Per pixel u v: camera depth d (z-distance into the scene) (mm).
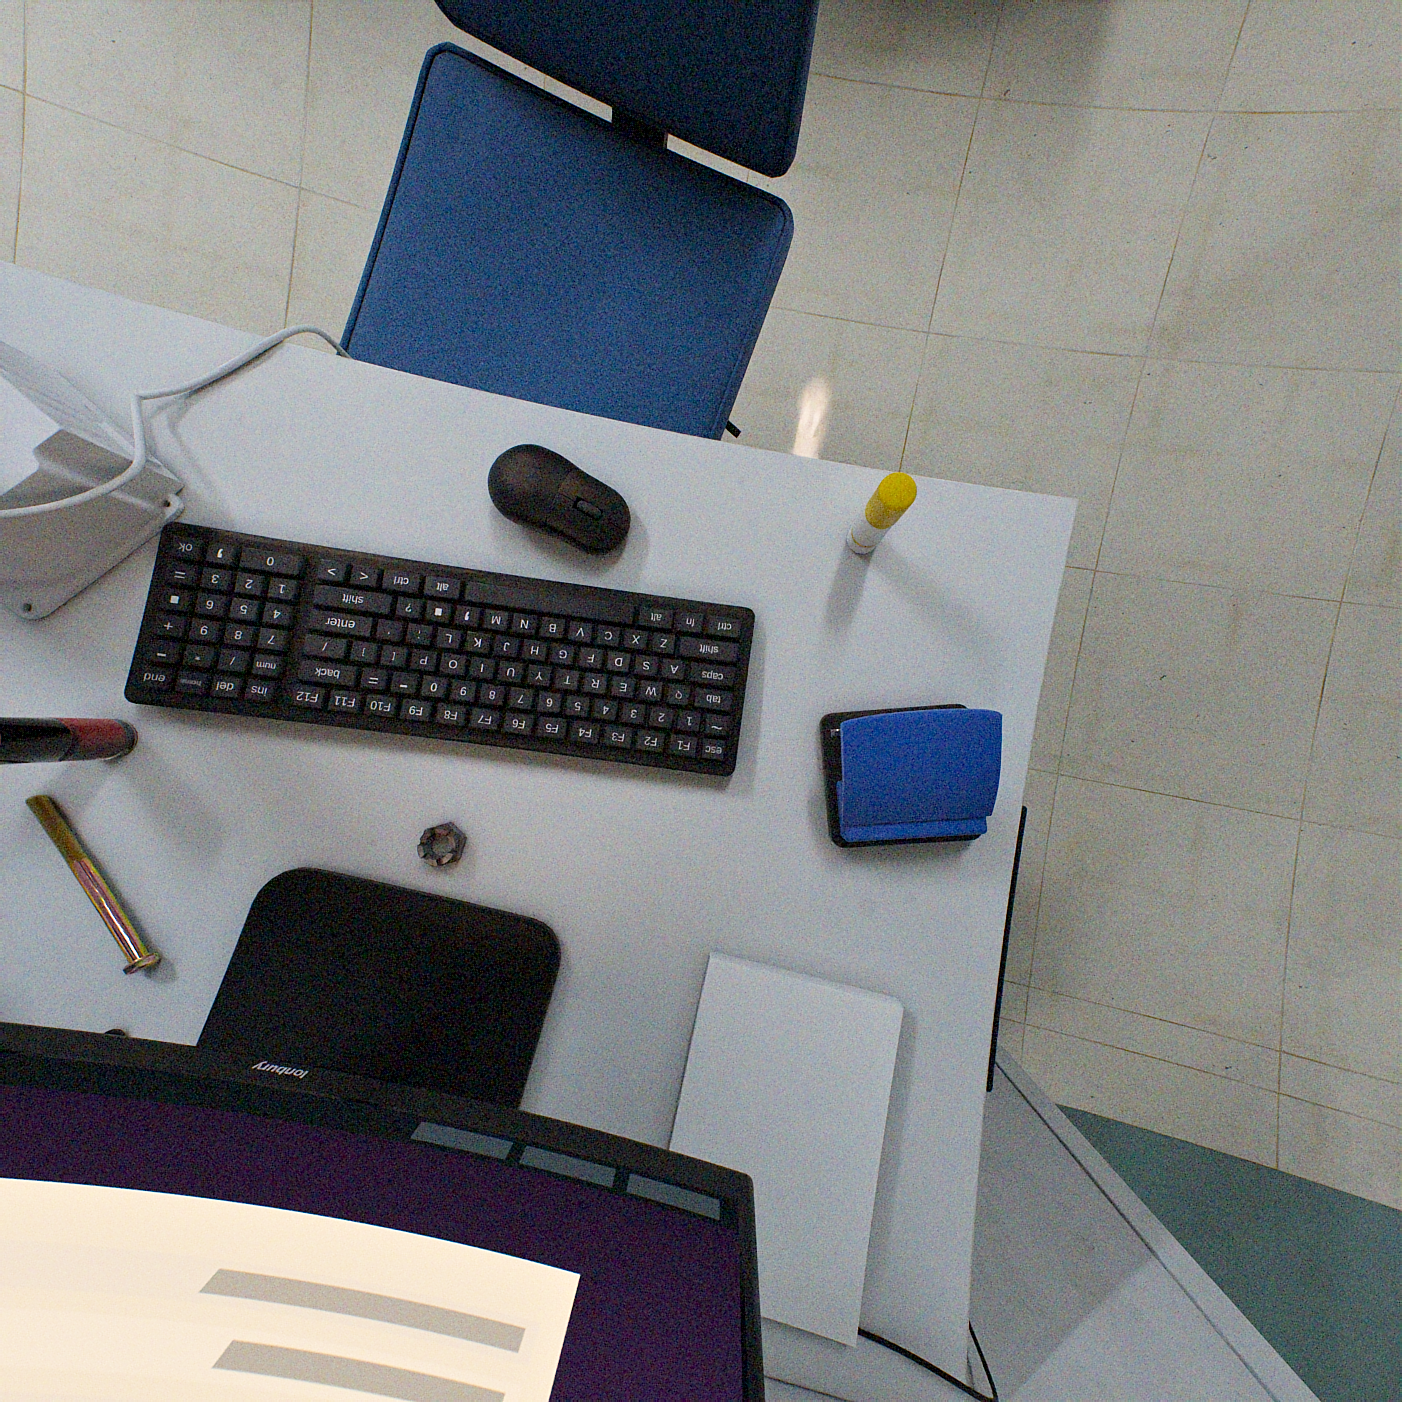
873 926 479
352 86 1269
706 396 773
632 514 494
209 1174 300
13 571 464
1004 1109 875
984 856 481
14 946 481
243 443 496
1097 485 1234
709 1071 459
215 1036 465
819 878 480
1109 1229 705
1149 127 1262
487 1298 272
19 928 481
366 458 496
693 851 482
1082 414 1240
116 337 500
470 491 495
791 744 485
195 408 498
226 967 479
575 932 479
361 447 496
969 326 1249
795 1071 459
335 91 1269
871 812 435
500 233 781
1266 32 1266
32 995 479
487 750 486
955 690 487
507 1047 464
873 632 489
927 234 1257
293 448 496
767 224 786
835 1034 460
